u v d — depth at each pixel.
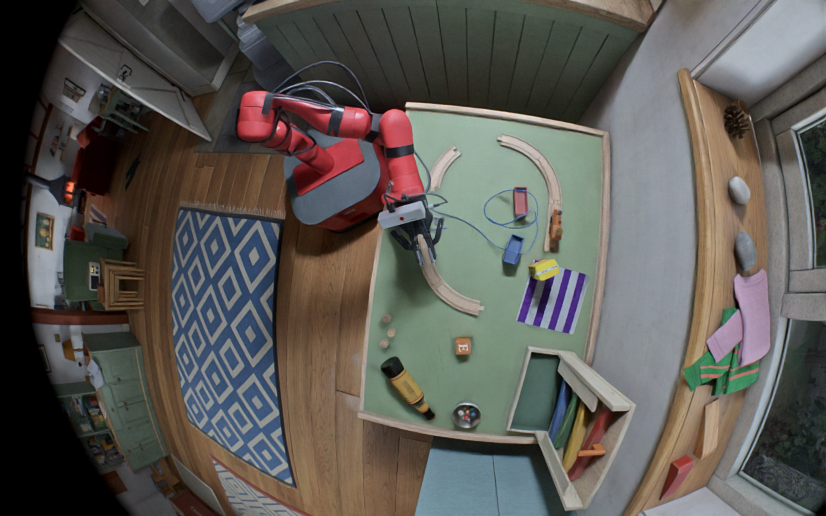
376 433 1.164
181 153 1.465
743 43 0.247
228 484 0.951
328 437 1.146
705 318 0.319
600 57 0.739
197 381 1.146
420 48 0.839
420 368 0.720
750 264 0.305
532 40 0.738
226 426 1.095
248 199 1.384
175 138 1.495
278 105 0.446
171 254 1.317
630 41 0.630
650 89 0.569
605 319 0.700
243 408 1.140
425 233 0.609
